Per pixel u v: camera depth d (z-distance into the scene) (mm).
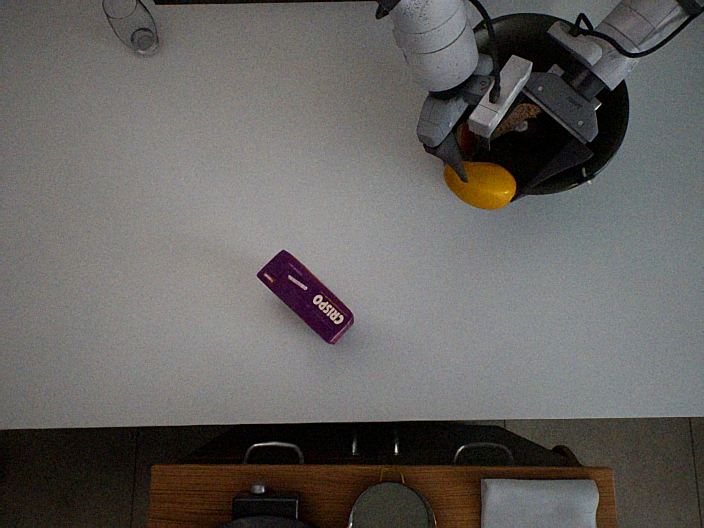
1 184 1096
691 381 1022
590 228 1074
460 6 503
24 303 1054
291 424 1638
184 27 1156
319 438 1361
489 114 553
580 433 1707
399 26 512
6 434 1715
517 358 1031
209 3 1161
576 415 1012
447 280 1058
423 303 1050
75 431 1715
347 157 1103
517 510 911
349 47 1146
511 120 1055
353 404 1017
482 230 1075
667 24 646
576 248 1068
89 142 1111
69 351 1037
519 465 1036
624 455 1695
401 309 1048
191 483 928
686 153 1101
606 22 669
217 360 1033
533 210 1081
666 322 1041
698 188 1088
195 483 928
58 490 1685
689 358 1029
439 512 918
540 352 1032
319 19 1157
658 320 1042
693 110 1117
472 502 920
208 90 1130
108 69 1139
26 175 1099
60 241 1075
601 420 1713
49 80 1136
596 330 1039
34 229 1080
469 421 1715
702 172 1094
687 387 1020
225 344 1038
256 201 1088
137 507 1675
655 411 1013
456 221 1078
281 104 1124
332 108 1122
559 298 1050
